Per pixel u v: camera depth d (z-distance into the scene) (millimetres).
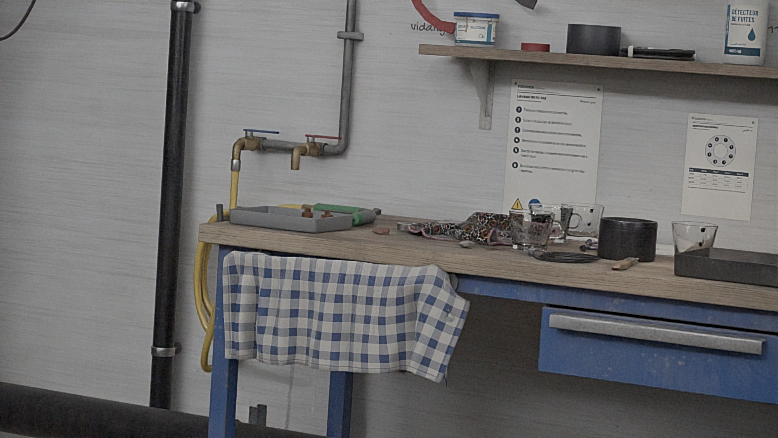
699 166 4116
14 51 4894
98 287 4813
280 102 4560
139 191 4746
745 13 3941
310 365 3763
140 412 4282
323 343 3746
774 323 3455
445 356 3654
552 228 3971
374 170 4459
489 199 4335
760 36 3942
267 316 3808
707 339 3457
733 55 3957
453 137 4367
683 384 3516
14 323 4932
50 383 4891
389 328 3692
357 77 4468
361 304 3716
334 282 3742
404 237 3932
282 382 4592
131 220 4760
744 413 4097
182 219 4695
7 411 4411
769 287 3465
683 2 4116
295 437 4114
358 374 4501
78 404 4347
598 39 4059
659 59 3982
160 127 4711
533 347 4304
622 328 3527
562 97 4246
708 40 4096
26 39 4876
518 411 4327
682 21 4119
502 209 4322
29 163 4889
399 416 4459
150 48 4714
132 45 4736
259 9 4574
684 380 3515
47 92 4855
